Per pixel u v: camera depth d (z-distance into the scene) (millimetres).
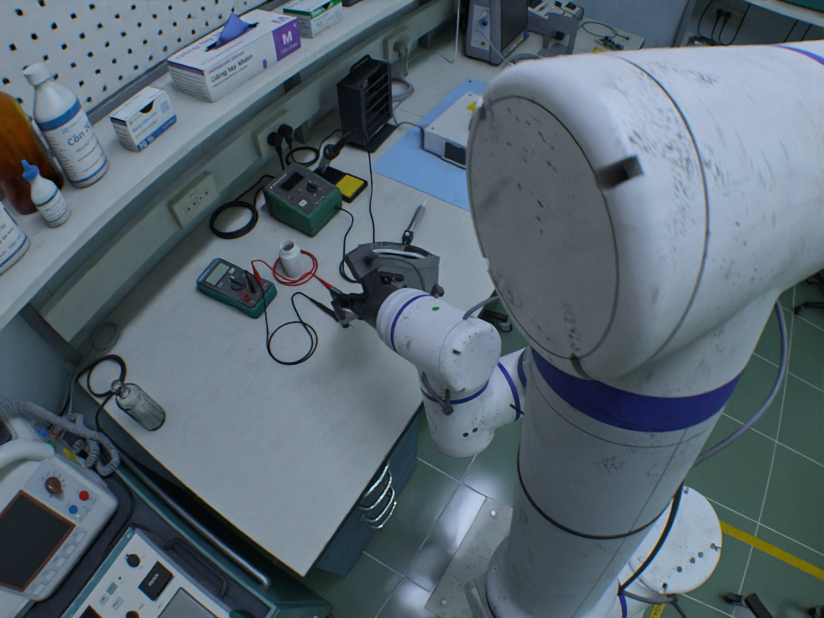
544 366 233
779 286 159
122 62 753
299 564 758
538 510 304
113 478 882
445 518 1639
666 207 118
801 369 1946
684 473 248
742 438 1771
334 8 893
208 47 778
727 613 1381
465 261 1129
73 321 872
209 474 842
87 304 892
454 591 1481
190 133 713
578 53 1743
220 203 1245
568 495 267
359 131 1285
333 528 796
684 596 1434
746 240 130
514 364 708
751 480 1665
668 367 177
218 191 1085
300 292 1072
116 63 742
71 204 629
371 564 1545
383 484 1239
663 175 117
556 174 144
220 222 1200
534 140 149
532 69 141
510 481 1713
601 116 120
